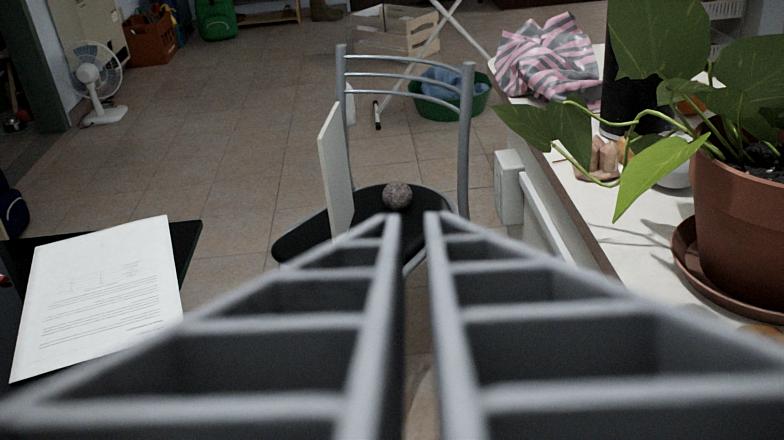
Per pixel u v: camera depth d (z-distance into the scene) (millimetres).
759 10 3308
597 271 761
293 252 1505
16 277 1009
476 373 54
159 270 960
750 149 614
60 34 3646
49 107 3571
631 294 56
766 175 568
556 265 67
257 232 2487
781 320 540
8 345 864
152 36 4525
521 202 1116
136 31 4873
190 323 56
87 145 3427
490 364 54
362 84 3863
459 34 4610
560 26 1100
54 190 2982
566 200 785
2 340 874
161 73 4454
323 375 55
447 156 2911
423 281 2121
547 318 53
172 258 986
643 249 665
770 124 578
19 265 1039
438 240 83
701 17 490
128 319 864
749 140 629
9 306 942
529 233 1100
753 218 514
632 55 546
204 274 2271
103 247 1033
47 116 3597
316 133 3278
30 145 3508
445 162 2860
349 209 1574
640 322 53
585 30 4422
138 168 3108
